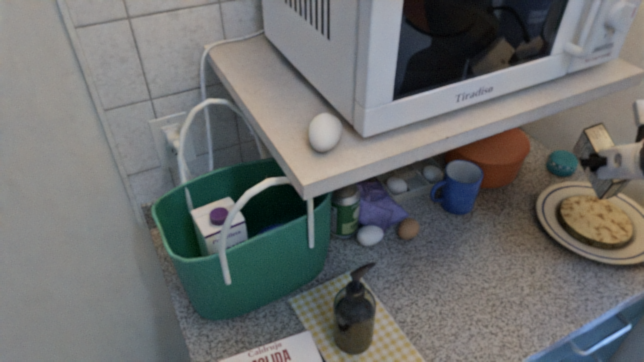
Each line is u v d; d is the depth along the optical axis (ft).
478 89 2.178
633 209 3.474
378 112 1.970
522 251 3.250
